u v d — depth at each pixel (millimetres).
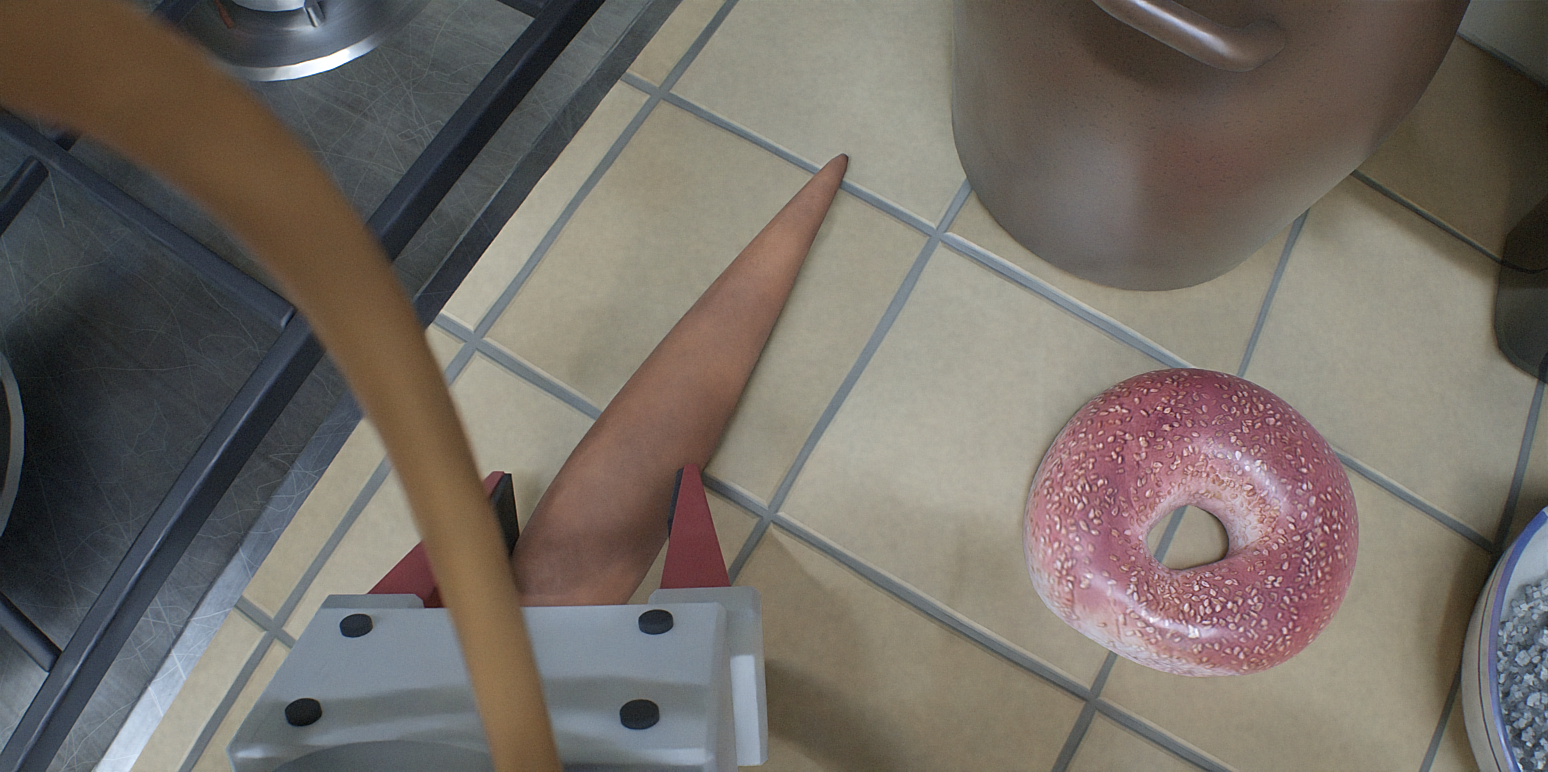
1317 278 348
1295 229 355
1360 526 317
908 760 294
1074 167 286
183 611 333
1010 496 321
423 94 405
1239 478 298
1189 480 301
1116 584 290
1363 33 217
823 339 338
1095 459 301
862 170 360
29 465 350
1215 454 299
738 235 351
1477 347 340
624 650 188
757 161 361
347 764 136
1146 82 244
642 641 191
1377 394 333
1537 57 373
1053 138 282
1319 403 332
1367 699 298
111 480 349
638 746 163
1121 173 276
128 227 350
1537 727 275
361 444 325
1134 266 322
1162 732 296
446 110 402
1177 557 314
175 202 388
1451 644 304
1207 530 317
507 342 337
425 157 348
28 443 353
